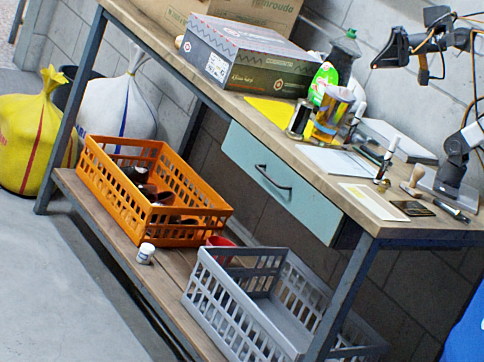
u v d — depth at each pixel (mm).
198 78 2562
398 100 2788
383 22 2854
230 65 2498
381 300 2795
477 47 2312
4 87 4348
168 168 3386
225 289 2542
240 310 2786
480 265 2523
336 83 2589
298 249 3096
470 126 2359
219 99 2482
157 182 3436
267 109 2502
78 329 2754
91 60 3102
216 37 2546
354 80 2857
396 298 2749
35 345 2602
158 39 2758
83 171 3217
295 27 3171
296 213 2221
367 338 2586
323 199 2151
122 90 3559
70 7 4452
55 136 3329
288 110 2573
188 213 2967
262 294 2906
